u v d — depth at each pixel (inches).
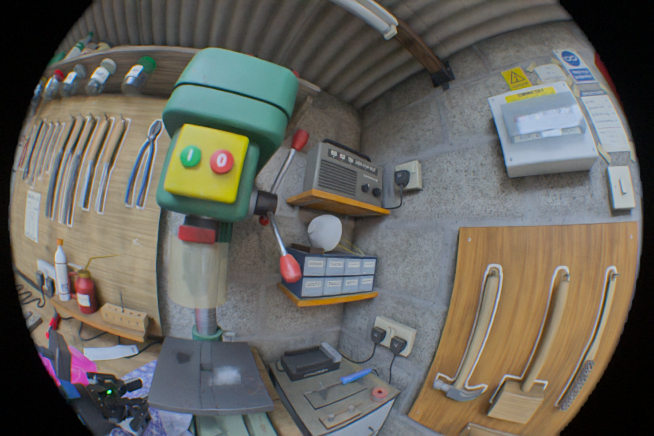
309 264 18.18
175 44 12.98
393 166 24.15
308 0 10.99
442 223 17.06
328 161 19.48
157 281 13.30
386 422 14.31
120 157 10.51
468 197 14.77
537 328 5.56
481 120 13.15
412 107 21.71
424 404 11.11
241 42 16.92
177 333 14.87
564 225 5.37
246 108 5.97
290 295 18.45
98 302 7.65
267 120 6.46
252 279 21.04
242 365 7.93
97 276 8.24
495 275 10.04
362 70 22.18
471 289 12.14
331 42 17.83
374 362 20.25
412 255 19.75
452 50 13.71
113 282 9.63
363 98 29.23
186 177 4.90
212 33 13.51
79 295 4.67
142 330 9.18
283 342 22.51
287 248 22.02
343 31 15.63
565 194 5.66
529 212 9.04
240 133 6.52
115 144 9.35
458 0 5.95
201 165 5.18
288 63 22.45
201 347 8.22
